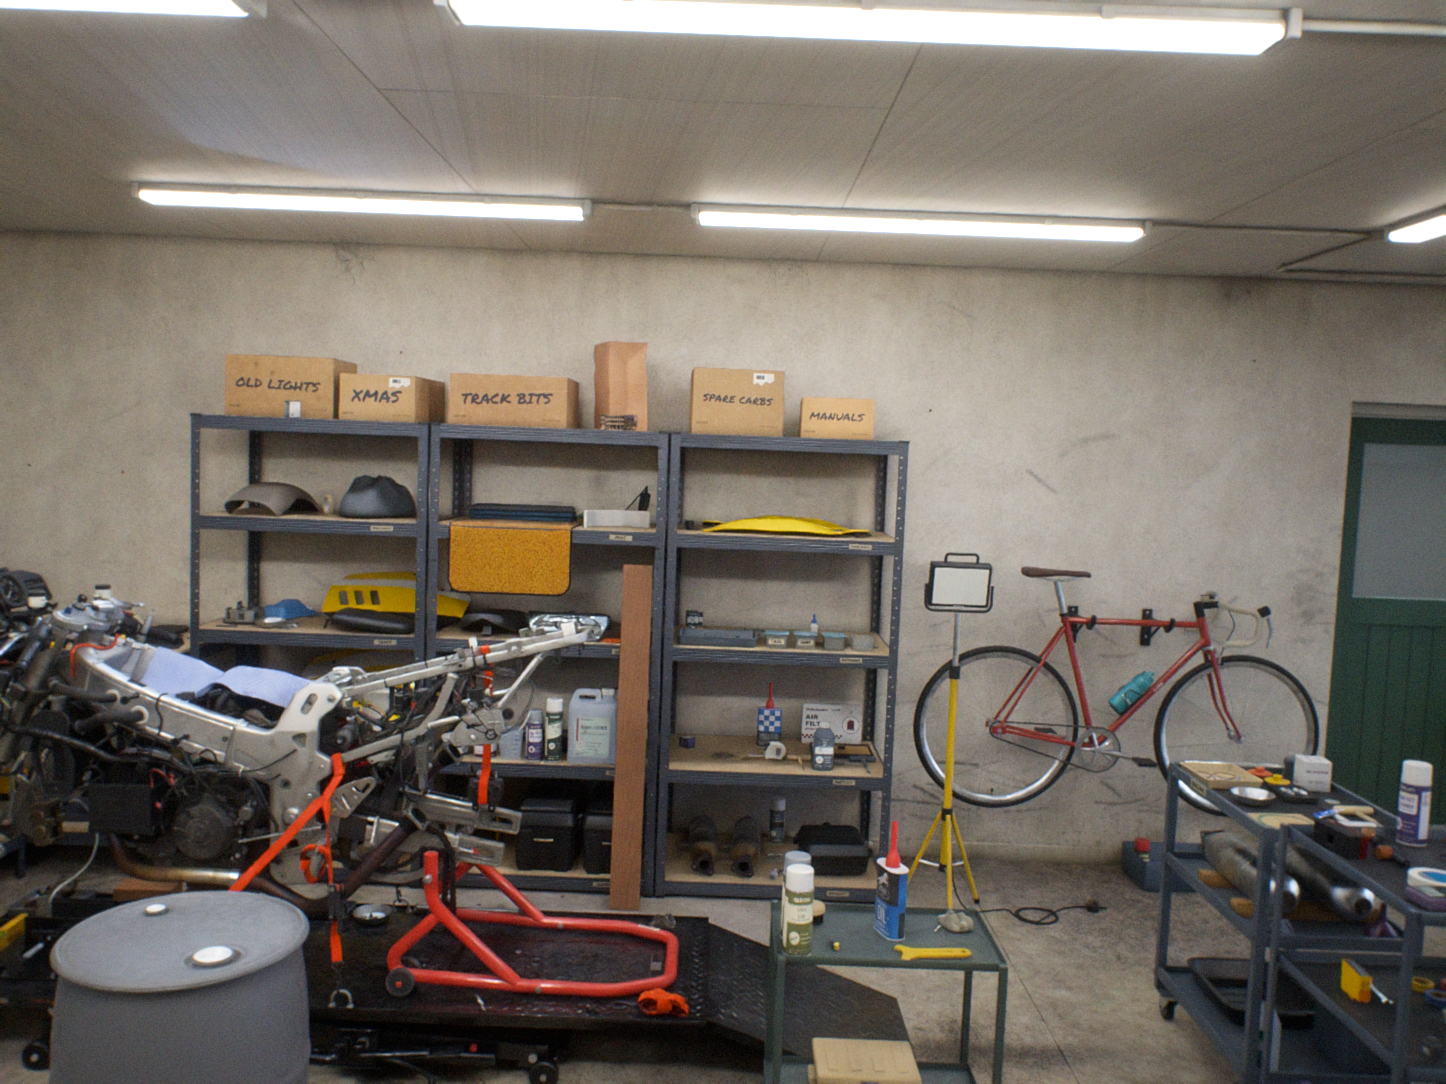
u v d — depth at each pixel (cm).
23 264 507.2
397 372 509.9
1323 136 289.5
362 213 437.2
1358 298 505.5
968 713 520.3
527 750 463.6
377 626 458.3
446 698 334.9
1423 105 262.4
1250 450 510.7
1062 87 259.4
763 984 355.1
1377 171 320.5
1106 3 211.2
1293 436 510.2
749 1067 339.7
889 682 457.7
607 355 475.5
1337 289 505.2
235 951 234.8
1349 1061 317.2
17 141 346.2
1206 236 419.1
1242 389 508.7
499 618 458.4
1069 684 519.0
